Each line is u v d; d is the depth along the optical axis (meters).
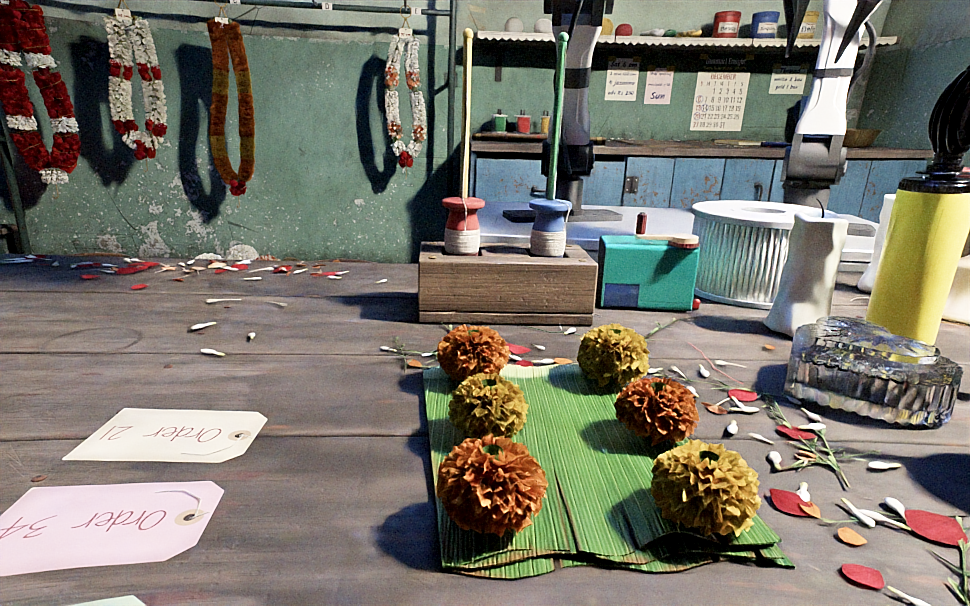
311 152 2.539
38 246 2.595
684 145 2.182
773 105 2.584
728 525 0.305
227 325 0.597
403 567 0.297
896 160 2.190
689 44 2.277
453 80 2.318
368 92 2.485
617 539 0.314
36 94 2.436
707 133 2.601
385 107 2.504
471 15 2.426
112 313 0.619
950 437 0.442
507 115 2.537
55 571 0.293
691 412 0.391
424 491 0.353
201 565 0.295
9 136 2.474
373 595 0.280
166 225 2.595
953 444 0.436
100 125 2.474
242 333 0.578
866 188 2.211
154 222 2.589
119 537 0.311
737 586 0.295
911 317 0.588
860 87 2.583
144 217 2.581
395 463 0.379
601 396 0.466
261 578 0.288
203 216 2.591
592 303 0.620
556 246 0.631
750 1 2.468
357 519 0.329
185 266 0.791
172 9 2.372
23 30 2.157
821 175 1.028
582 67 0.921
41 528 0.318
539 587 0.288
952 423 0.462
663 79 2.529
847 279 0.839
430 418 0.421
